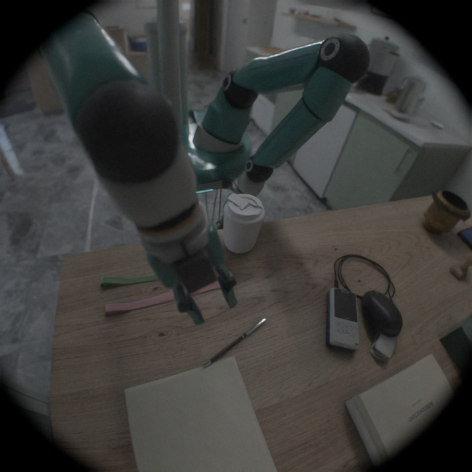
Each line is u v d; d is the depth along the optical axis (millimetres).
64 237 1651
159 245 206
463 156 1363
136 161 152
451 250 627
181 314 446
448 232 682
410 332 451
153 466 284
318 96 409
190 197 198
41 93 2860
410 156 1259
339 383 381
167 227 197
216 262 246
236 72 596
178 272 204
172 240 201
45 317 1247
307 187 2322
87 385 347
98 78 153
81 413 318
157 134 151
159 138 153
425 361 351
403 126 1277
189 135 781
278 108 2515
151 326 425
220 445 312
